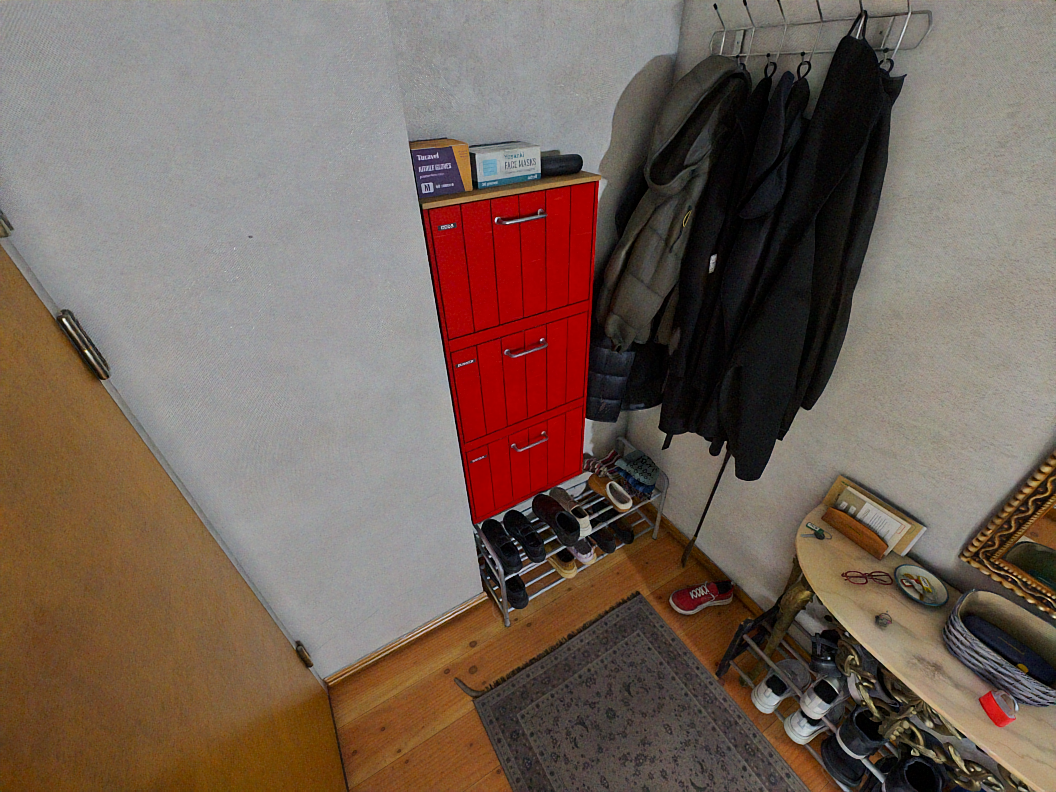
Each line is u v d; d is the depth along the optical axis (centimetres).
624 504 190.1
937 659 102.8
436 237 109.0
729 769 146.2
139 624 66.6
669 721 157.2
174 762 62.6
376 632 169.3
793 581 157.1
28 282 71.4
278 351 99.8
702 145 119.7
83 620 55.4
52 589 52.3
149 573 74.6
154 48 68.2
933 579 116.6
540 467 176.1
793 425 143.2
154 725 61.3
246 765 83.2
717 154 124.5
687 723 156.6
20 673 44.1
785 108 109.0
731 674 169.1
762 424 130.5
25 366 62.6
